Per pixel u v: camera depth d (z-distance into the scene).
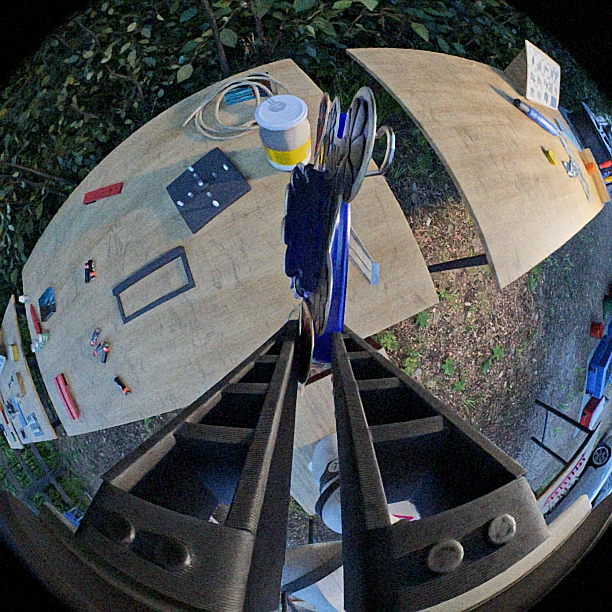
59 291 0.425
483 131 0.336
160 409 0.427
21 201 0.494
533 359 1.099
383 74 0.339
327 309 0.055
